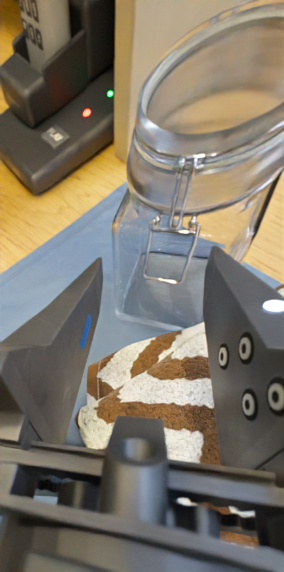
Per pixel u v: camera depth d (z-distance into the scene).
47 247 0.239
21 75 0.244
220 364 0.087
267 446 0.062
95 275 0.100
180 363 0.142
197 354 0.140
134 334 0.194
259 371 0.064
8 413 0.073
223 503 0.051
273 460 0.059
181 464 0.063
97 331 0.203
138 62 0.191
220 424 0.090
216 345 0.090
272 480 0.058
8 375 0.061
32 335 0.083
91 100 0.248
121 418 0.063
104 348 0.197
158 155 0.100
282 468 0.055
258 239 0.190
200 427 0.137
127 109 0.210
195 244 0.116
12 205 0.268
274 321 0.065
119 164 0.245
